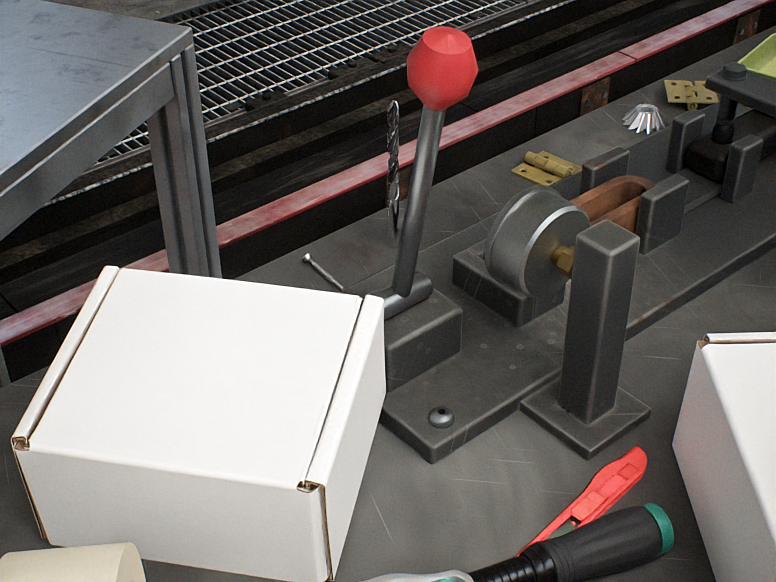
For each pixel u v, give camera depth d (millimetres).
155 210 2487
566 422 662
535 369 691
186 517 562
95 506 571
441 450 644
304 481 529
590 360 634
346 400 564
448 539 604
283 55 3138
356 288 758
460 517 616
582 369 643
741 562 542
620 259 595
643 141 910
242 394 568
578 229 641
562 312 735
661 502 623
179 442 547
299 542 557
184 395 569
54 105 933
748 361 593
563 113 2702
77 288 2068
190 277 633
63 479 561
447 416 652
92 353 593
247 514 549
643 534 572
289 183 2539
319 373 577
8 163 859
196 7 3398
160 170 1119
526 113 2609
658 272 769
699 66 1046
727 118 918
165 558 591
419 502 625
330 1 3442
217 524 560
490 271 646
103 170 2592
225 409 562
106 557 457
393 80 2847
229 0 3459
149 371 582
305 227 2306
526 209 627
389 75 2829
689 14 3244
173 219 1152
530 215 624
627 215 771
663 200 765
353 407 572
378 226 842
